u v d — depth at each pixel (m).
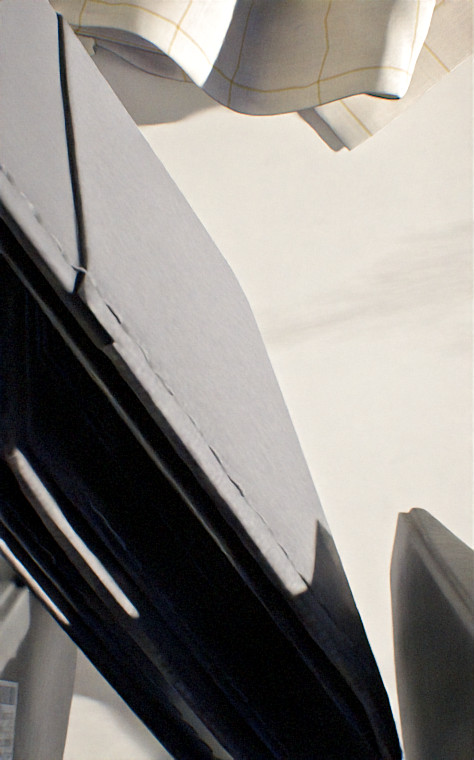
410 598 0.142
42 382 0.134
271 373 0.189
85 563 0.122
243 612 0.152
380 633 0.444
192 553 0.149
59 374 0.139
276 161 0.479
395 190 0.475
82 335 0.121
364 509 0.453
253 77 0.480
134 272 0.132
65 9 0.459
